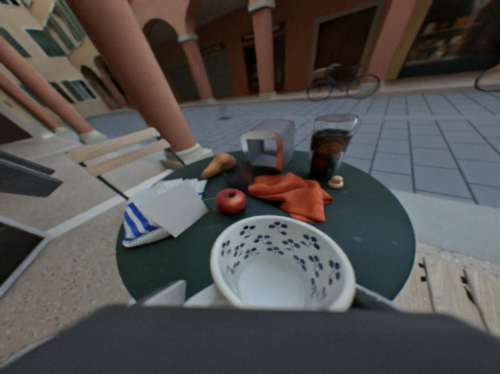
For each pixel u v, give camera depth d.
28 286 0.919
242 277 0.132
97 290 0.842
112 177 2.055
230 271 0.112
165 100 1.428
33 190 0.122
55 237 1.240
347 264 0.086
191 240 0.288
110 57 1.149
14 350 0.676
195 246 0.276
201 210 0.326
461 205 0.966
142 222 0.321
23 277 0.974
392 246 0.229
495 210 0.907
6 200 1.923
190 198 0.291
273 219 0.127
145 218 0.330
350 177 0.378
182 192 0.271
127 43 1.112
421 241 0.819
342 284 0.079
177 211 0.278
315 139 0.317
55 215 1.499
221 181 0.445
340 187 0.353
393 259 0.214
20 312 0.803
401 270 0.202
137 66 1.203
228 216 0.326
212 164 0.460
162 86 1.373
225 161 0.457
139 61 1.193
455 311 0.323
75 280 0.909
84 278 0.911
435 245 0.793
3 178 0.110
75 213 1.480
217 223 0.314
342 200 0.319
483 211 0.912
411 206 1.012
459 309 0.324
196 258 0.256
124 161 0.771
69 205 1.616
